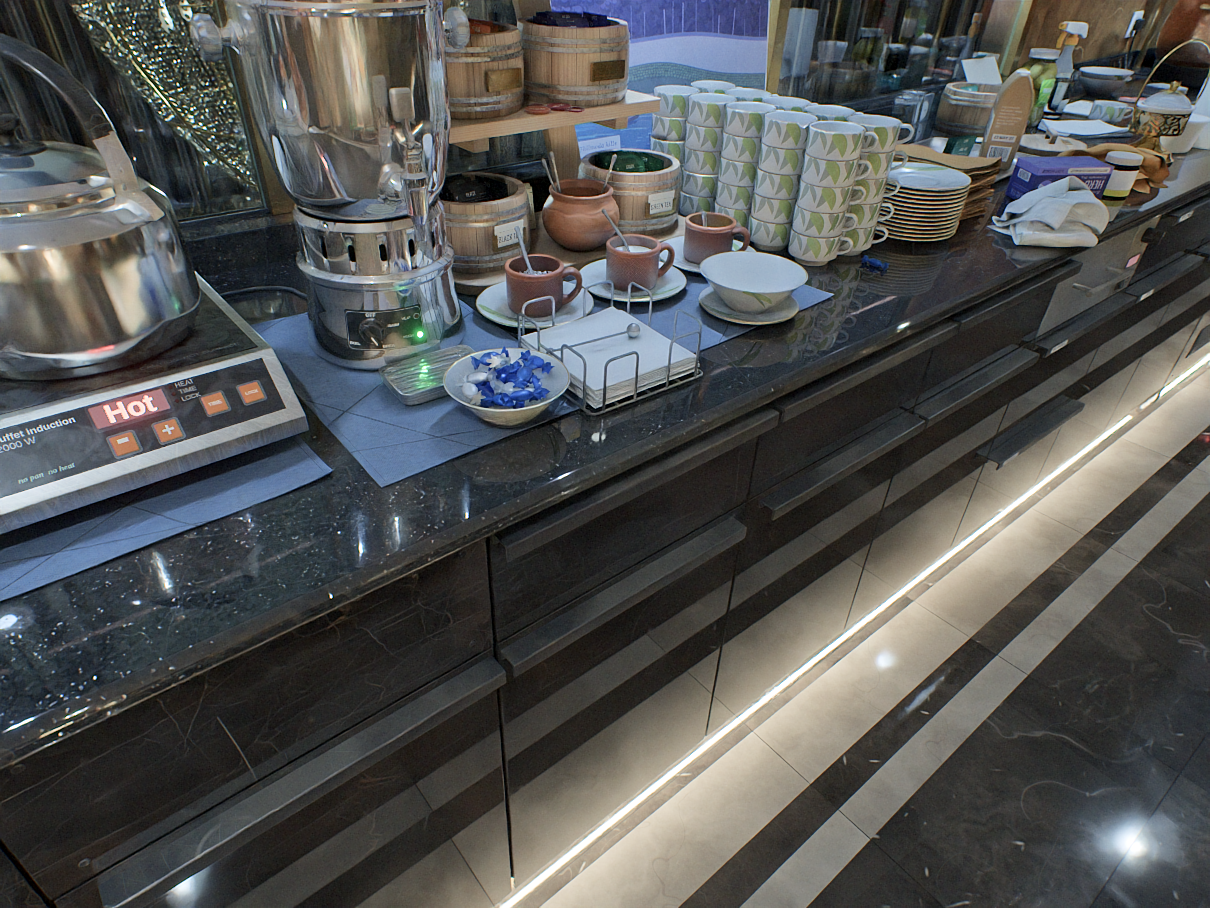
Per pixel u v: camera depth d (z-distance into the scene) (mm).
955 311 1230
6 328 692
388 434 867
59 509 698
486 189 1246
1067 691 1687
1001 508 2098
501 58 1106
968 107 2104
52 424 704
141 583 672
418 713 843
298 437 857
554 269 1127
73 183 693
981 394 1483
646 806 1440
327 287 934
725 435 971
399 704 843
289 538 724
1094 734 1601
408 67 805
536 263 1136
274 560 699
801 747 1551
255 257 1252
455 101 1112
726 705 1480
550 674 1015
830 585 1537
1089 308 1752
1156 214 1639
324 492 781
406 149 790
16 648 613
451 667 872
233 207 1310
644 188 1322
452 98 1109
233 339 823
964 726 1605
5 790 593
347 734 811
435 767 945
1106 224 1448
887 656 1749
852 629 1812
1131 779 1522
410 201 820
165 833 720
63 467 699
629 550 997
